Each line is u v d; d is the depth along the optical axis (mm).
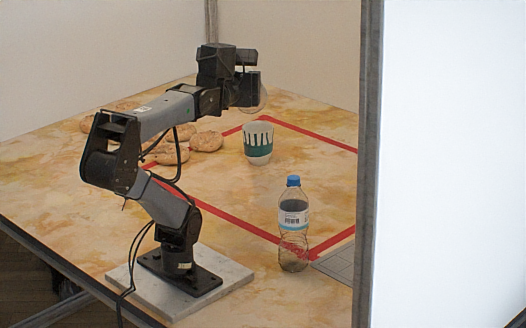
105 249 1815
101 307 2998
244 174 2124
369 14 986
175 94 1561
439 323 1312
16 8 2249
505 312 1504
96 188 2074
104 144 1462
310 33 2485
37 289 3104
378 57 994
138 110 1487
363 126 1047
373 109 1026
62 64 2415
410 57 1029
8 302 3026
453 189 1209
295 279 1696
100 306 3004
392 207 1101
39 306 3004
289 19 2527
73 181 2111
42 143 2326
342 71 2443
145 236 1862
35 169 2178
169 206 1561
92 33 2459
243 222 1908
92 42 2469
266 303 1624
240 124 2408
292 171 2132
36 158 2239
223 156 2221
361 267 1137
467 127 1185
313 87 2549
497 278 1426
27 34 2300
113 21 2500
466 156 1208
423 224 1175
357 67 2397
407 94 1048
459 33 1097
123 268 1713
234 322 1571
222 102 1659
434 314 1288
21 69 2320
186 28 2715
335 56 2444
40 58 2355
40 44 2341
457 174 1204
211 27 2751
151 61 2653
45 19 2327
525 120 1321
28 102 2370
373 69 1005
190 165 2178
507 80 1236
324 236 1844
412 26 1013
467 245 1298
